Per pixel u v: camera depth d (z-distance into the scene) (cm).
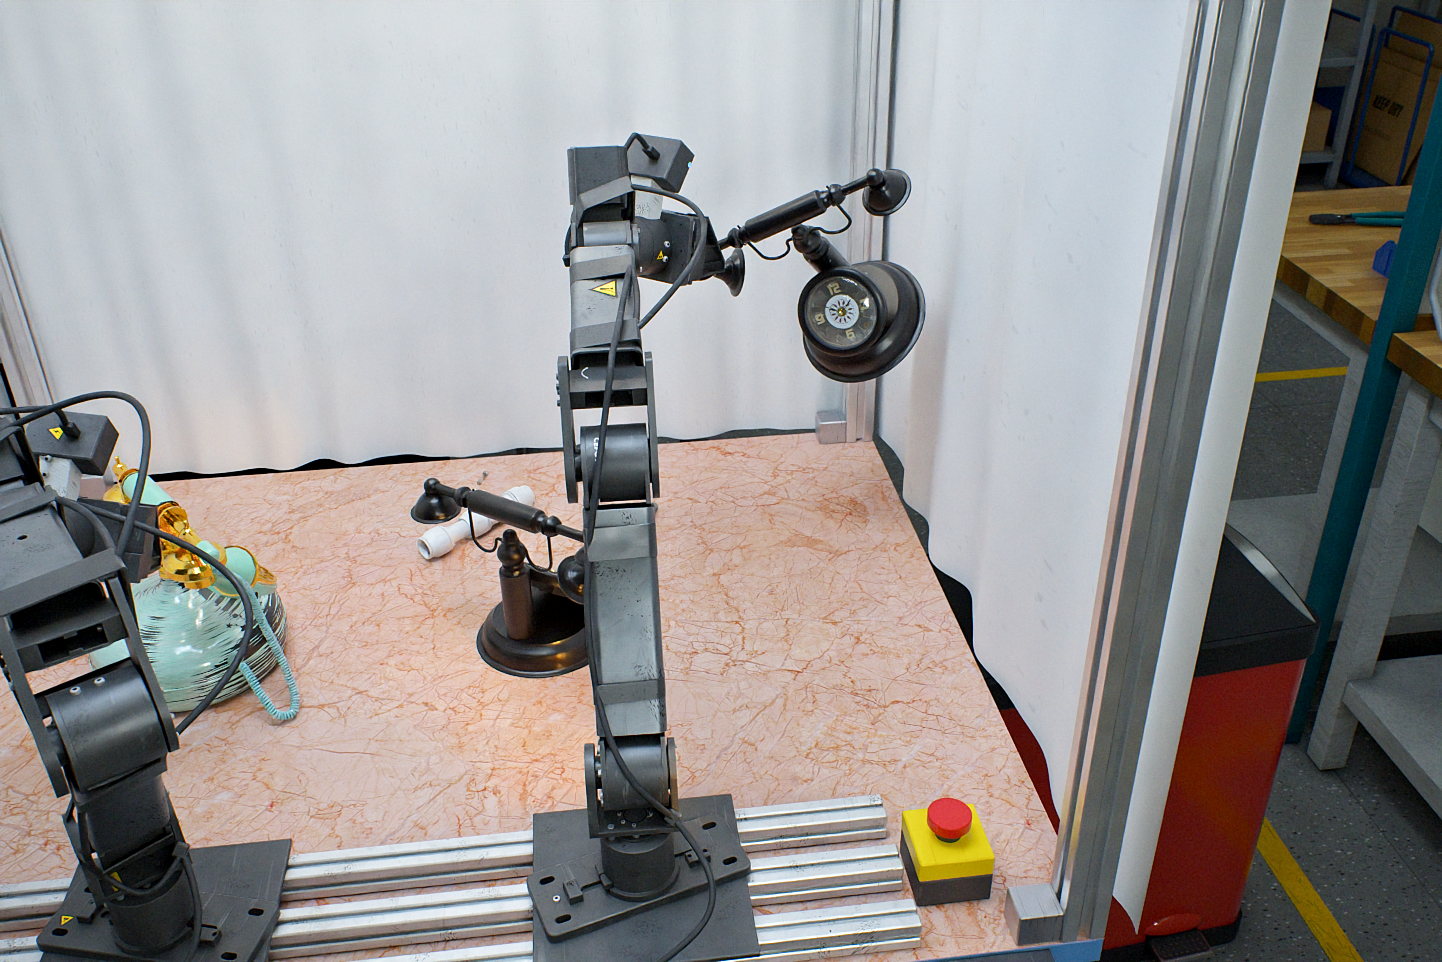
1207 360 85.6
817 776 132.1
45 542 94.0
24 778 133.9
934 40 152.7
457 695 144.0
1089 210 109.7
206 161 164.8
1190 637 99.4
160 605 142.6
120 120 161.6
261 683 146.4
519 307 180.7
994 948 113.5
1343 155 534.2
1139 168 101.0
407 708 142.3
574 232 121.7
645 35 164.5
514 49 162.7
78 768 82.2
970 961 112.7
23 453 109.5
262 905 113.1
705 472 185.3
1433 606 249.6
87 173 164.8
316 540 171.7
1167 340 84.4
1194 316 84.8
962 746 135.6
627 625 109.5
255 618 139.0
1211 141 77.9
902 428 184.2
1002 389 132.2
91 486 180.6
